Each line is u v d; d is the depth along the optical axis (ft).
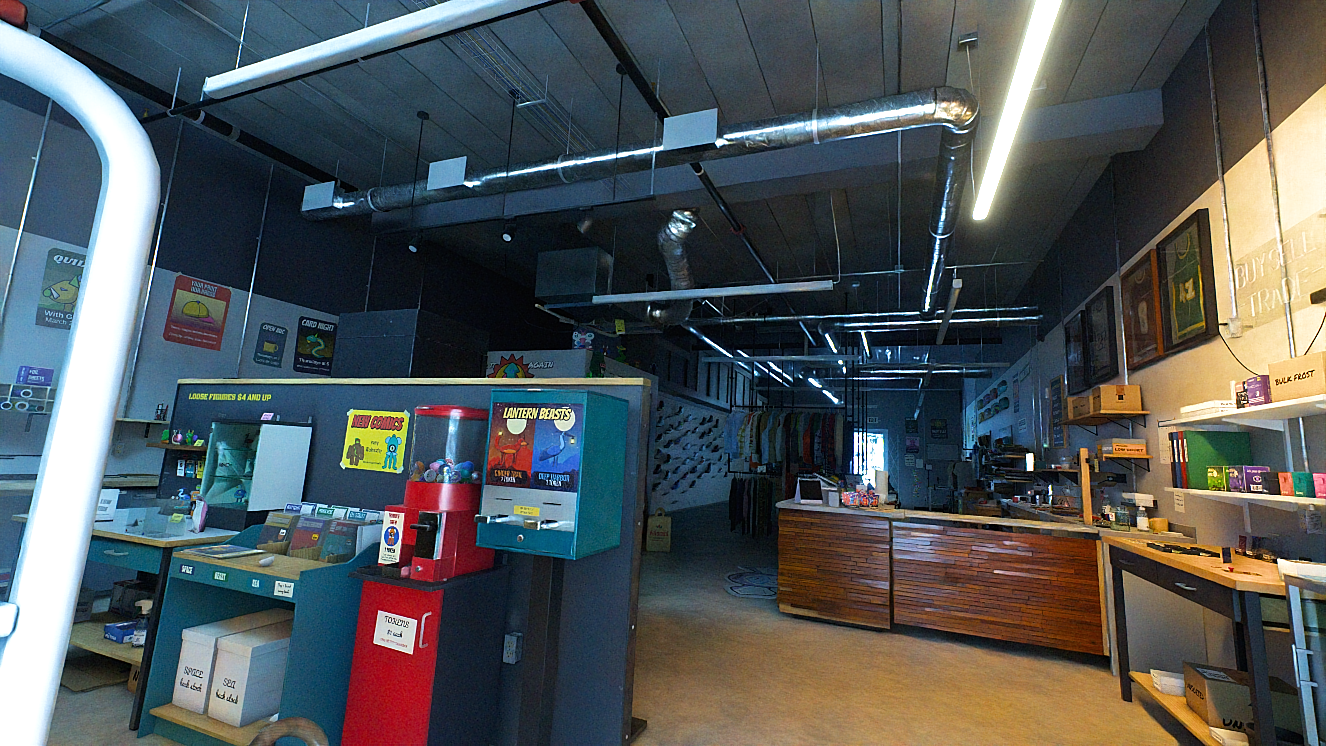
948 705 9.997
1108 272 16.664
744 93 14.270
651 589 17.266
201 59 14.198
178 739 7.544
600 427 6.996
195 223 17.281
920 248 23.651
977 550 13.405
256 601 8.957
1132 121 13.419
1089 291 18.313
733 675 10.786
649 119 15.588
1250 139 10.015
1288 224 9.064
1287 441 9.063
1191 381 12.038
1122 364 15.687
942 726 9.167
